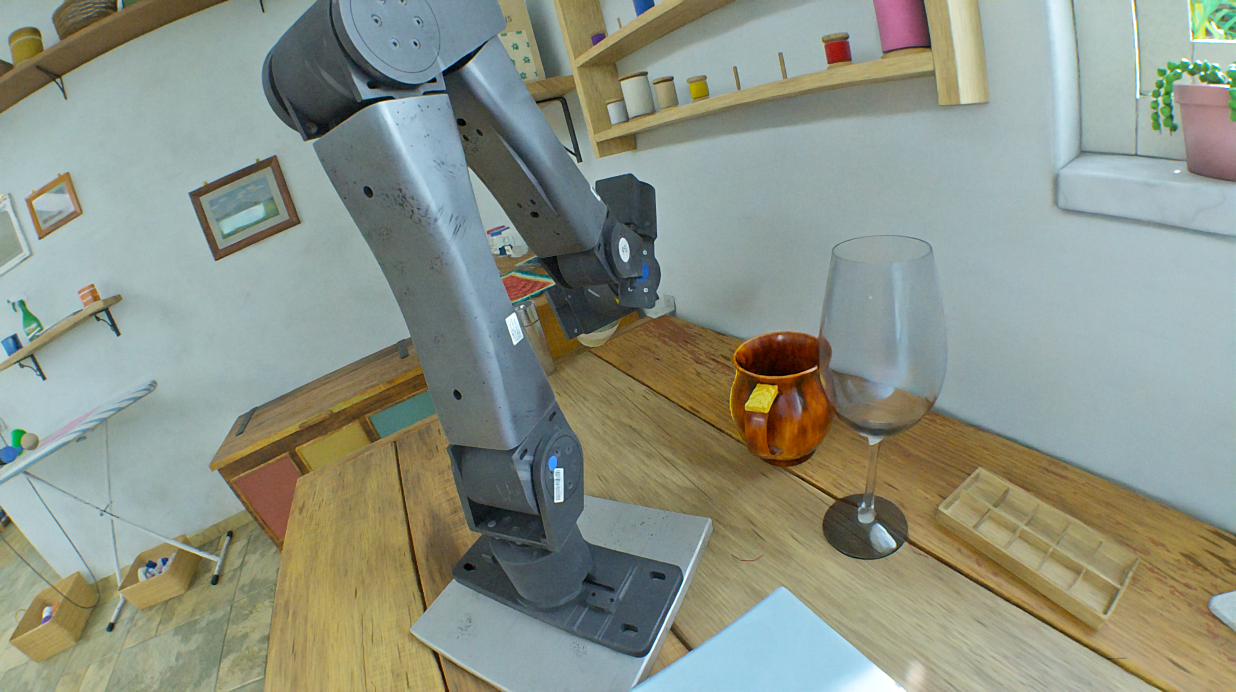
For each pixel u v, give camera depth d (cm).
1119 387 23.9
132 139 115.5
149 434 146.3
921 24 24.0
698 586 31.2
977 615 21.6
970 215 31.5
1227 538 14.8
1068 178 21.8
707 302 73.1
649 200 45.7
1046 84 21.3
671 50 53.5
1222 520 16.4
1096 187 20.2
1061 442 29.8
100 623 118.0
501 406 23.8
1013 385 33.1
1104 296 23.3
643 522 36.7
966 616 21.9
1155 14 16.8
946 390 40.3
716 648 19.8
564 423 29.5
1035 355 30.3
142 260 130.9
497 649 28.1
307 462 142.8
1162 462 21.2
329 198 166.8
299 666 29.3
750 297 63.2
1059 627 18.2
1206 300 16.1
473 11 20.4
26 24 70.5
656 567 31.0
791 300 56.2
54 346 114.3
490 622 30.4
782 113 44.2
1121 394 23.8
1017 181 26.6
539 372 26.9
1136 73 20.1
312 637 32.3
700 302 74.9
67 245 110.0
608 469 46.7
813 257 49.9
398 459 60.1
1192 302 17.1
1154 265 19.1
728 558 32.8
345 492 53.4
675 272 77.7
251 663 103.5
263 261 159.4
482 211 184.8
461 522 44.0
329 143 17.9
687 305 78.8
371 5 14.6
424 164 18.8
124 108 109.6
